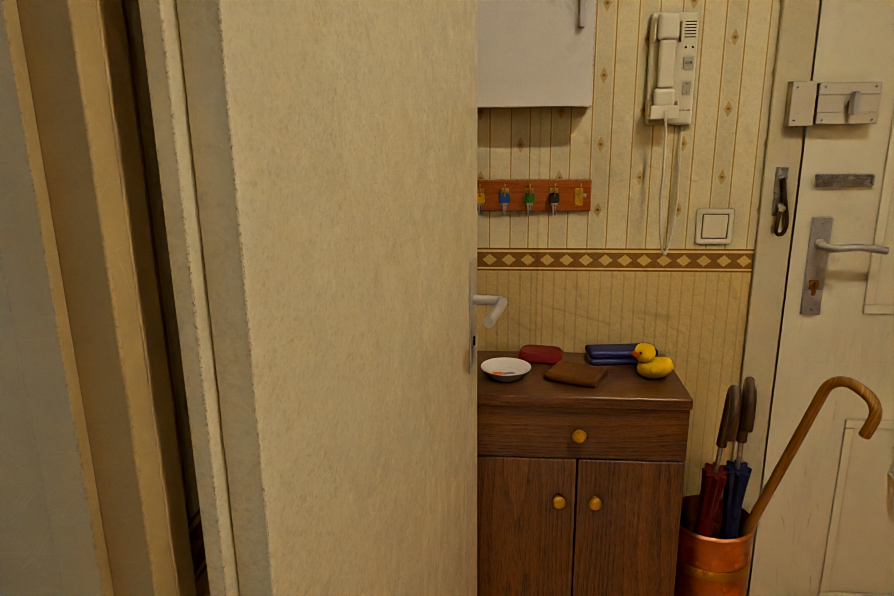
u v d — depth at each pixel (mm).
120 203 402
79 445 413
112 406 415
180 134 399
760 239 1513
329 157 545
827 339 1573
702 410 1644
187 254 413
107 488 431
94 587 438
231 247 421
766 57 1427
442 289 955
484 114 1507
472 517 1291
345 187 581
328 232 550
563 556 1474
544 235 1566
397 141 718
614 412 1377
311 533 546
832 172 1476
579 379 1408
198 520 537
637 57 1449
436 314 927
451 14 928
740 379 1610
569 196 1522
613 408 1375
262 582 485
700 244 1541
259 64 430
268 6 437
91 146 374
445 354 994
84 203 382
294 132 482
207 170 411
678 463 1395
